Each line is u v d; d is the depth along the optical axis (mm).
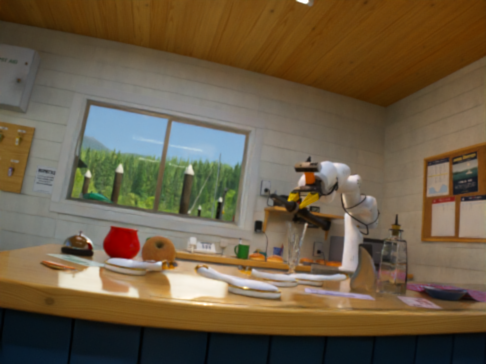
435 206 2359
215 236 2583
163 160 2594
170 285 586
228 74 2801
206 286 634
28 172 2296
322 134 2948
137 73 2606
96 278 534
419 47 2155
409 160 2742
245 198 2687
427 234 2391
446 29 1918
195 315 458
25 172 2290
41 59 2424
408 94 2843
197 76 2729
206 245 2345
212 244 2402
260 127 2793
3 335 414
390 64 2430
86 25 2395
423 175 2528
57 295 415
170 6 2105
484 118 2052
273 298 579
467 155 2139
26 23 2406
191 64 2731
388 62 2408
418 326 547
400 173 2831
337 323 509
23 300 403
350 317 516
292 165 2831
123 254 849
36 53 2311
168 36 2465
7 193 2237
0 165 2233
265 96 2859
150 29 2392
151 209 2519
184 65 2714
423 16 1849
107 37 2547
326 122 2976
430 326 554
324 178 1122
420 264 2422
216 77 2770
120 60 2585
